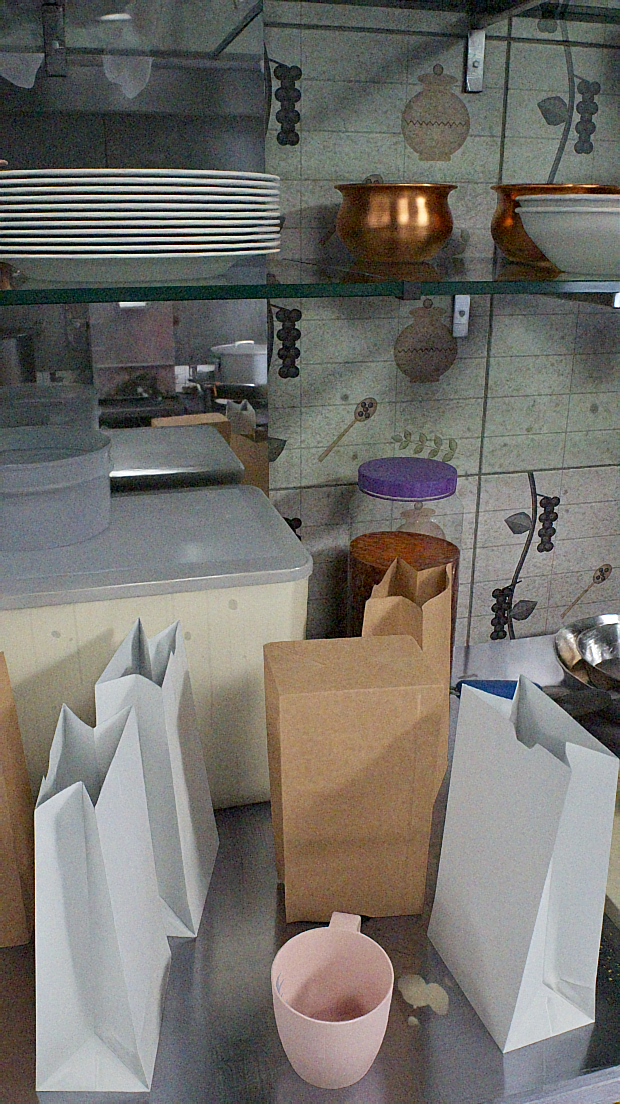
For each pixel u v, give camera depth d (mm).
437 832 892
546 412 1214
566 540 1294
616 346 1207
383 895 769
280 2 958
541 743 682
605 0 1045
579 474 1261
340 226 952
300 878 750
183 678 781
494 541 1263
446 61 1024
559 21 1040
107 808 565
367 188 912
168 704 699
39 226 602
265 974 721
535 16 1031
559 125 1083
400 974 721
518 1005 642
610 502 1291
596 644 1215
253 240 682
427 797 724
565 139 1091
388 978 633
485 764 661
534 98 1064
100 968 610
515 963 635
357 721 683
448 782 971
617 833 858
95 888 581
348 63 997
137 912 633
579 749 606
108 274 642
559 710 649
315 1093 620
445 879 729
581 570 1319
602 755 594
